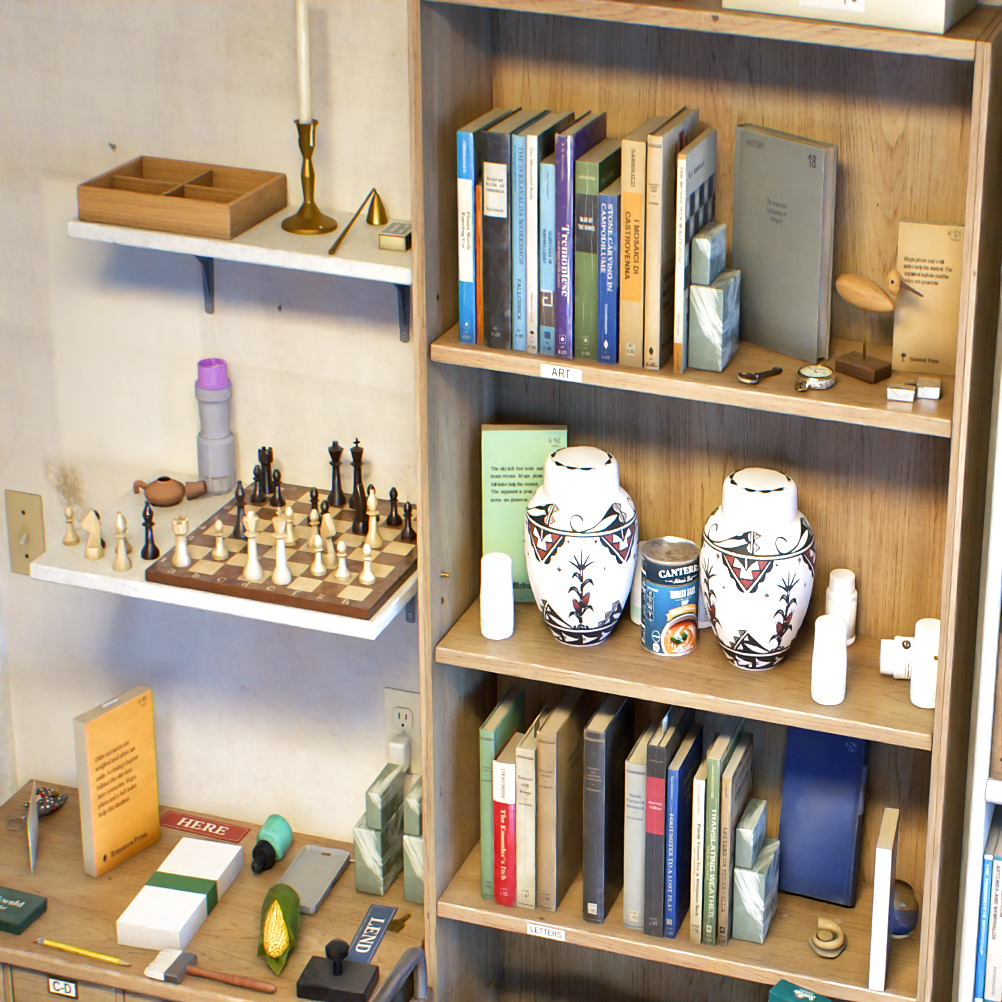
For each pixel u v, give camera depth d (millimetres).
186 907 3190
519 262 2819
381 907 3285
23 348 3361
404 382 3214
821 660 2886
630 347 2819
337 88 3102
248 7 3099
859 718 2877
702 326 2810
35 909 3193
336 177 3144
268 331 3246
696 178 2786
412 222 2807
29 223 3293
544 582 2964
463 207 2815
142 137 3203
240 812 3519
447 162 2864
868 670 3009
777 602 2914
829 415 2749
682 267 2768
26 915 3176
